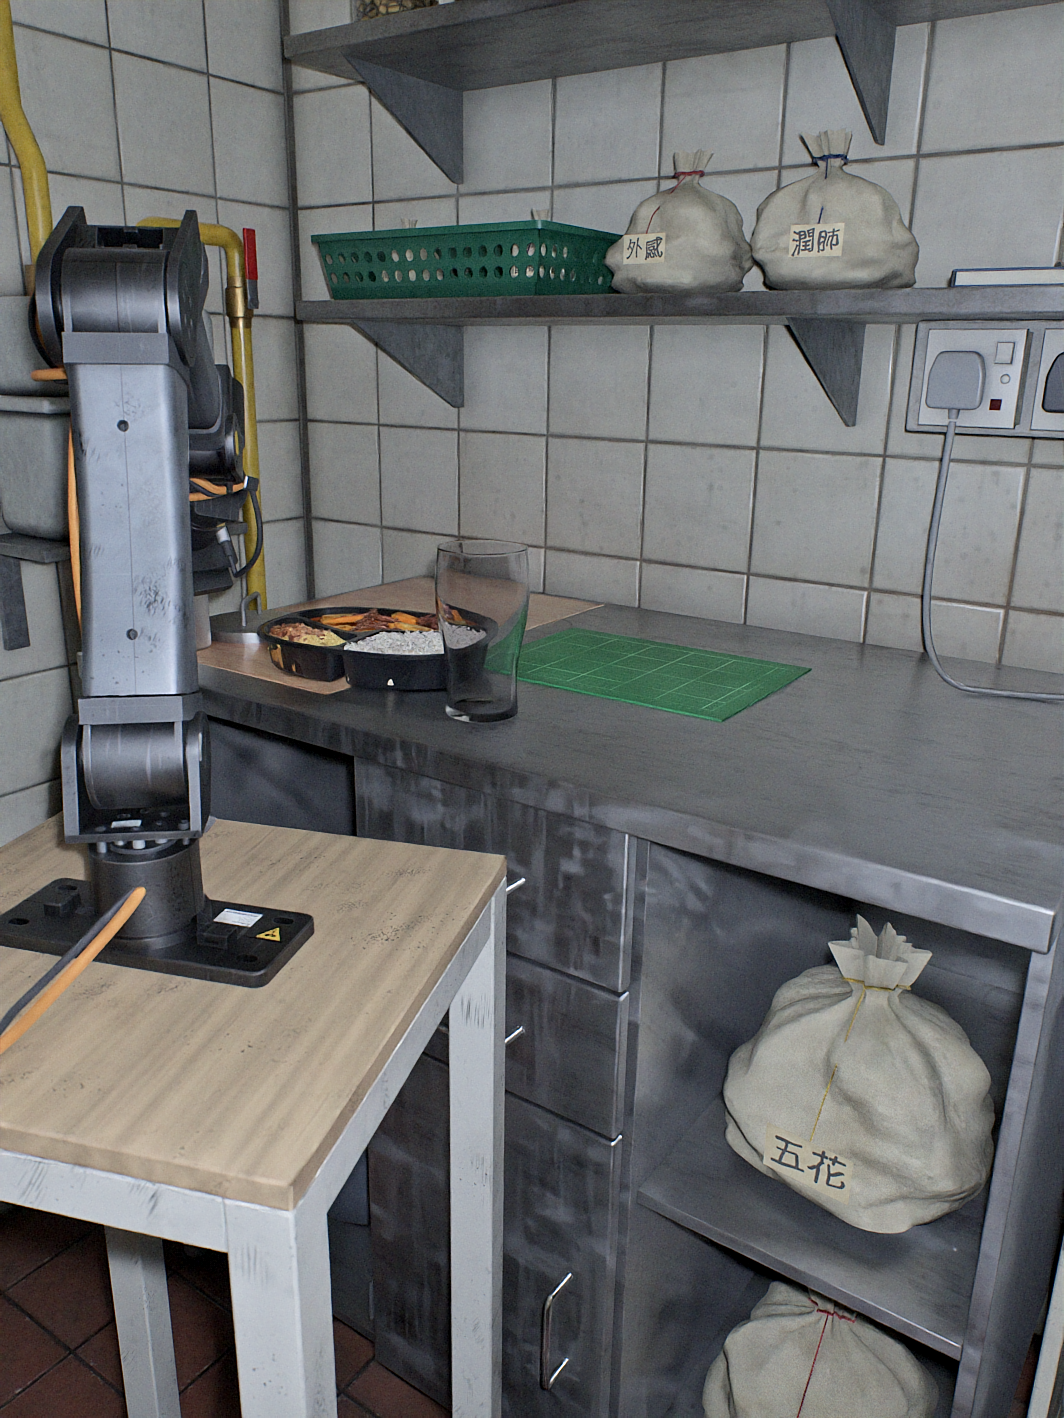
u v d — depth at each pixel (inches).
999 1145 29.50
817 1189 35.49
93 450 24.96
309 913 28.18
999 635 47.43
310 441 68.00
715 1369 44.35
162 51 55.84
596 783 33.39
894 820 31.04
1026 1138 30.12
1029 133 42.30
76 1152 20.05
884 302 37.68
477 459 61.04
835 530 50.42
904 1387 40.76
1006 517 46.10
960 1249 35.67
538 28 44.82
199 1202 19.73
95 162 54.00
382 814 39.19
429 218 59.00
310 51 48.99
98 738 24.92
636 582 57.13
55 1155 20.21
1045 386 37.48
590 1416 40.61
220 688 42.25
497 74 52.20
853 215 40.17
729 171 49.31
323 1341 21.14
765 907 43.64
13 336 48.33
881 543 49.35
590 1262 38.63
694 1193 37.88
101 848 25.50
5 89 47.76
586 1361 40.01
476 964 31.42
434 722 38.72
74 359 24.29
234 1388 50.95
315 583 70.76
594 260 52.68
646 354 53.69
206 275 28.55
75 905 27.46
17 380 48.97
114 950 25.55
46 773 58.08
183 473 25.79
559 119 53.32
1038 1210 38.54
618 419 55.42
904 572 49.08
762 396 50.94
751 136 48.31
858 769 34.89
